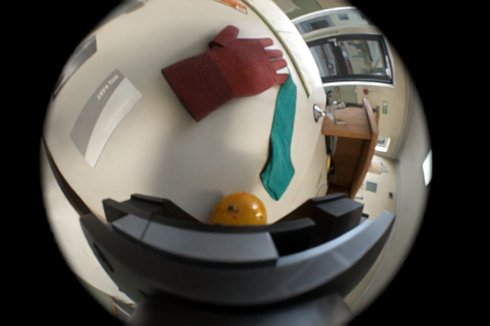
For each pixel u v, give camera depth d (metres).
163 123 0.086
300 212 0.052
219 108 0.116
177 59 0.075
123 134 0.065
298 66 0.193
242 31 0.103
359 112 0.247
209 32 0.079
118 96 0.051
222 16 0.075
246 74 0.105
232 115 0.127
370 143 0.197
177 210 0.053
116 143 0.062
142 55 0.051
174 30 0.056
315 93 0.302
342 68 0.965
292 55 0.175
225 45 0.083
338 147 0.489
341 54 0.737
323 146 0.415
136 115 0.069
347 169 0.531
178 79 0.075
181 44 0.069
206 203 0.126
